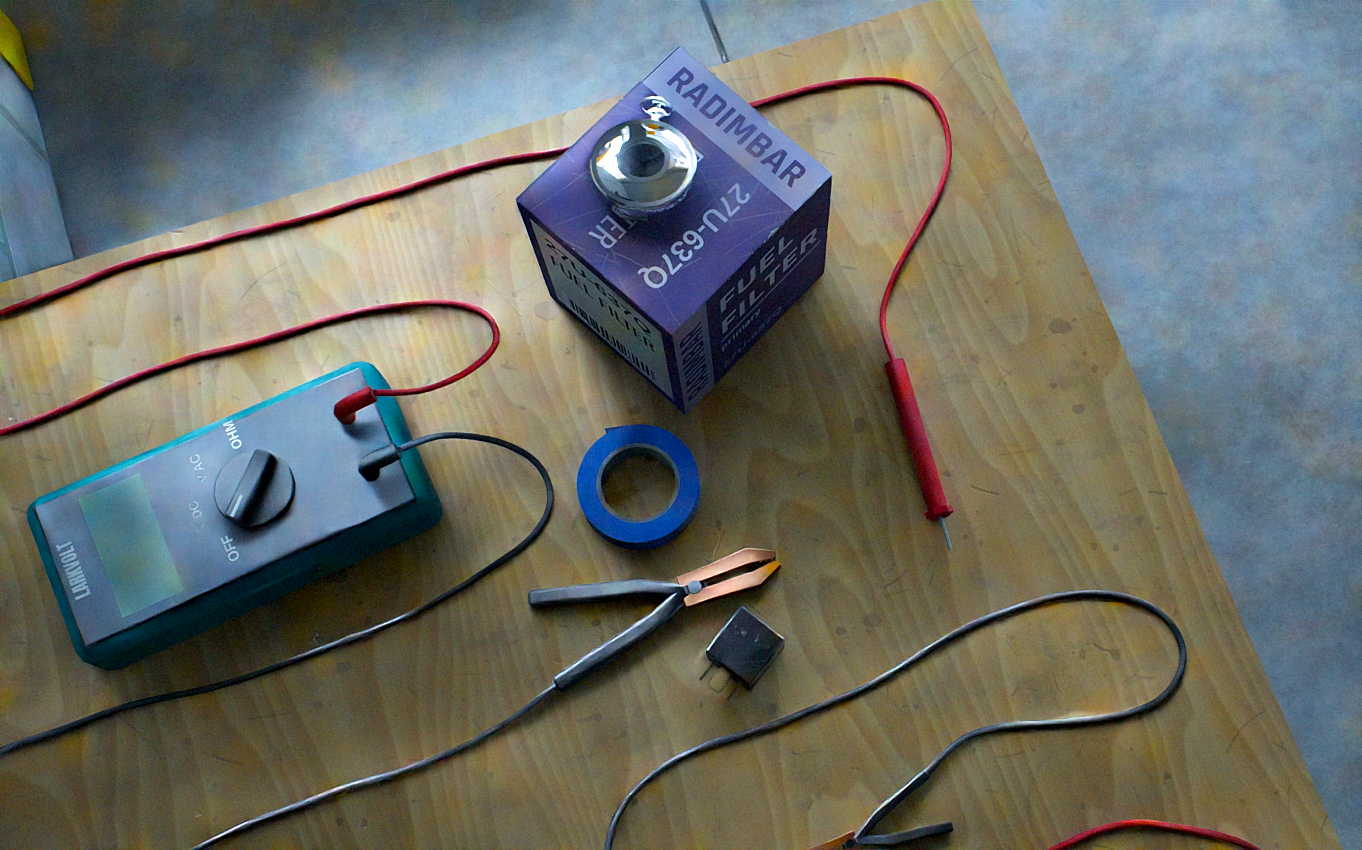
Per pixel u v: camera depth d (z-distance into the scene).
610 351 0.887
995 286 0.911
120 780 0.806
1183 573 0.869
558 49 1.935
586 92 1.921
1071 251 0.920
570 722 0.827
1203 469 1.827
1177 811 0.832
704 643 0.843
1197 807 0.833
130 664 0.813
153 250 0.889
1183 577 0.868
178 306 0.880
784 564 0.858
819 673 0.842
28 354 0.868
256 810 0.806
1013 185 0.930
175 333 0.876
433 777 0.815
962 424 0.886
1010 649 0.851
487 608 0.842
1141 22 1.992
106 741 0.812
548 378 0.880
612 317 0.819
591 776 0.820
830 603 0.853
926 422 0.885
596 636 0.841
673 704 0.833
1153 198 1.922
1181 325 1.877
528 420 0.873
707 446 0.874
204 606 0.796
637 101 0.789
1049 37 1.978
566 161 0.778
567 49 1.936
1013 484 0.878
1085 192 1.920
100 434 0.857
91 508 0.802
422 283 0.892
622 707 0.831
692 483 0.848
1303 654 1.771
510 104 1.910
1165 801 0.833
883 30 0.955
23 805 0.800
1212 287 1.893
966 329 0.903
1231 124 1.957
